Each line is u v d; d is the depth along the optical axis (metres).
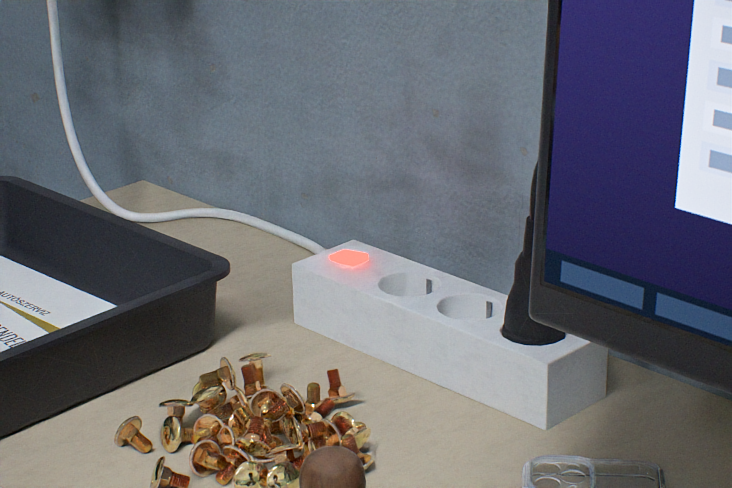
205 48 1.196
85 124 1.344
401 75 1.054
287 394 0.886
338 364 0.983
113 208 1.204
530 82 0.975
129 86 1.282
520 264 0.904
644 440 0.888
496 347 0.909
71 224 1.095
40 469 0.873
